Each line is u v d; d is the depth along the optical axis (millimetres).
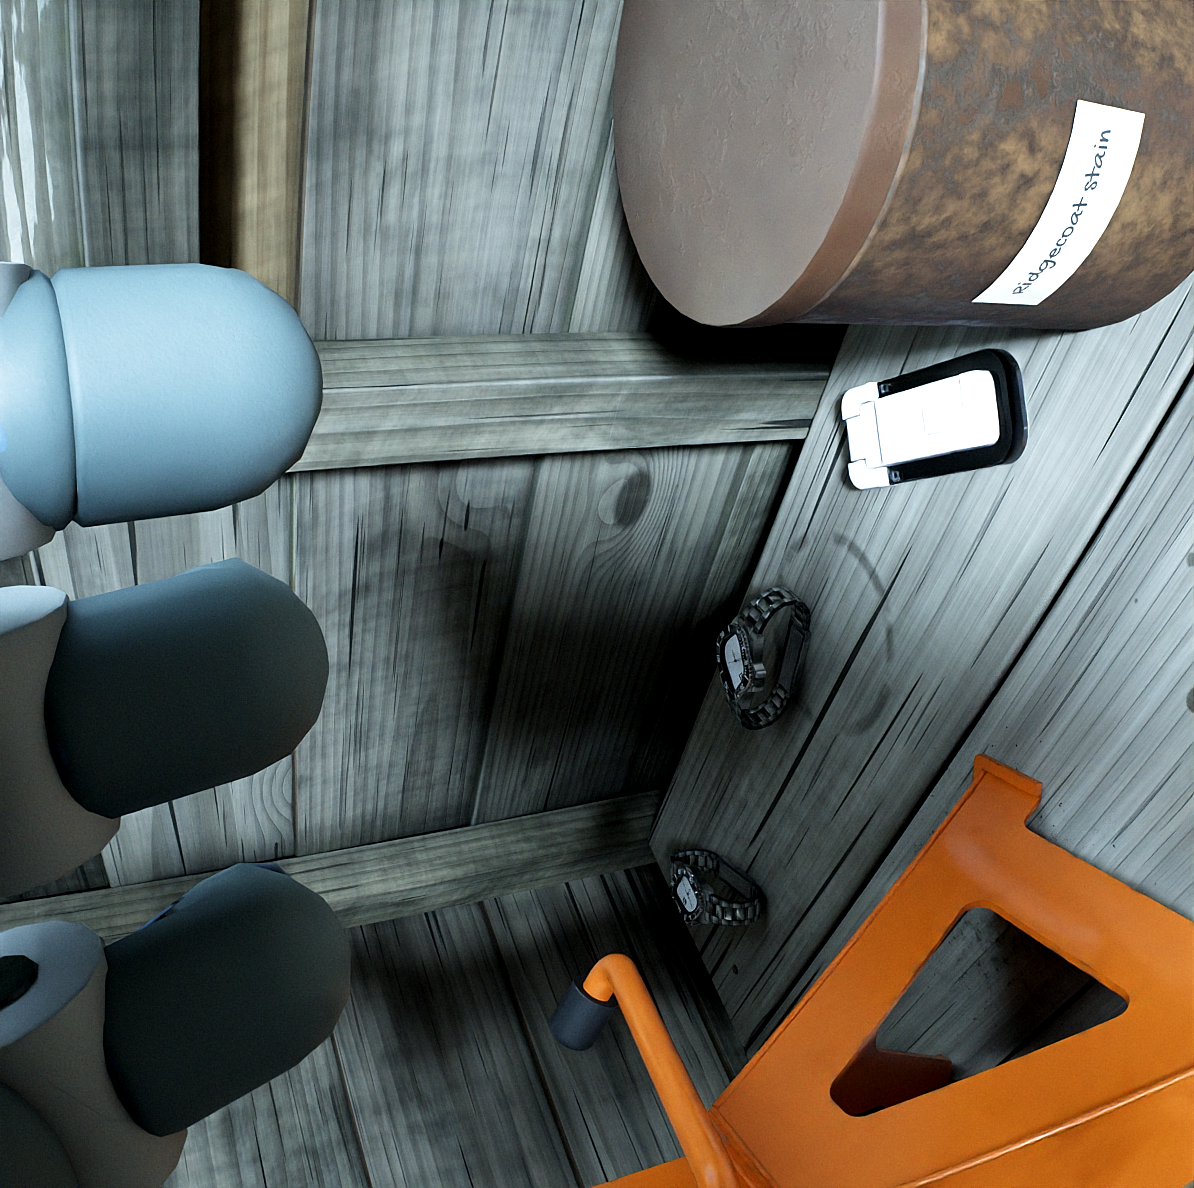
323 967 111
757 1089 362
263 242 453
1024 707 452
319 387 99
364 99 420
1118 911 372
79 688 97
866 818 570
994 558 461
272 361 91
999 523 456
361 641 646
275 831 759
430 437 499
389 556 607
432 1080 719
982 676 476
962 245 300
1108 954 356
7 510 82
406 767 755
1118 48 281
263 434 92
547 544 643
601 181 486
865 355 529
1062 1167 308
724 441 571
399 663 675
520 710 750
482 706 743
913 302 327
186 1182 628
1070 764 429
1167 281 348
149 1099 98
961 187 282
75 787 98
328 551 585
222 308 89
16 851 95
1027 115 276
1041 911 387
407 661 677
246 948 106
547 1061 744
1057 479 421
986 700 478
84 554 526
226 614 107
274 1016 106
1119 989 342
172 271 90
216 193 428
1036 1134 304
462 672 708
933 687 509
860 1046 364
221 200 431
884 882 559
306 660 112
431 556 622
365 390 469
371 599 625
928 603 506
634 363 528
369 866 783
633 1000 370
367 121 427
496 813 833
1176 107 296
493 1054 746
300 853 775
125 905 715
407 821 804
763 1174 328
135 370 84
